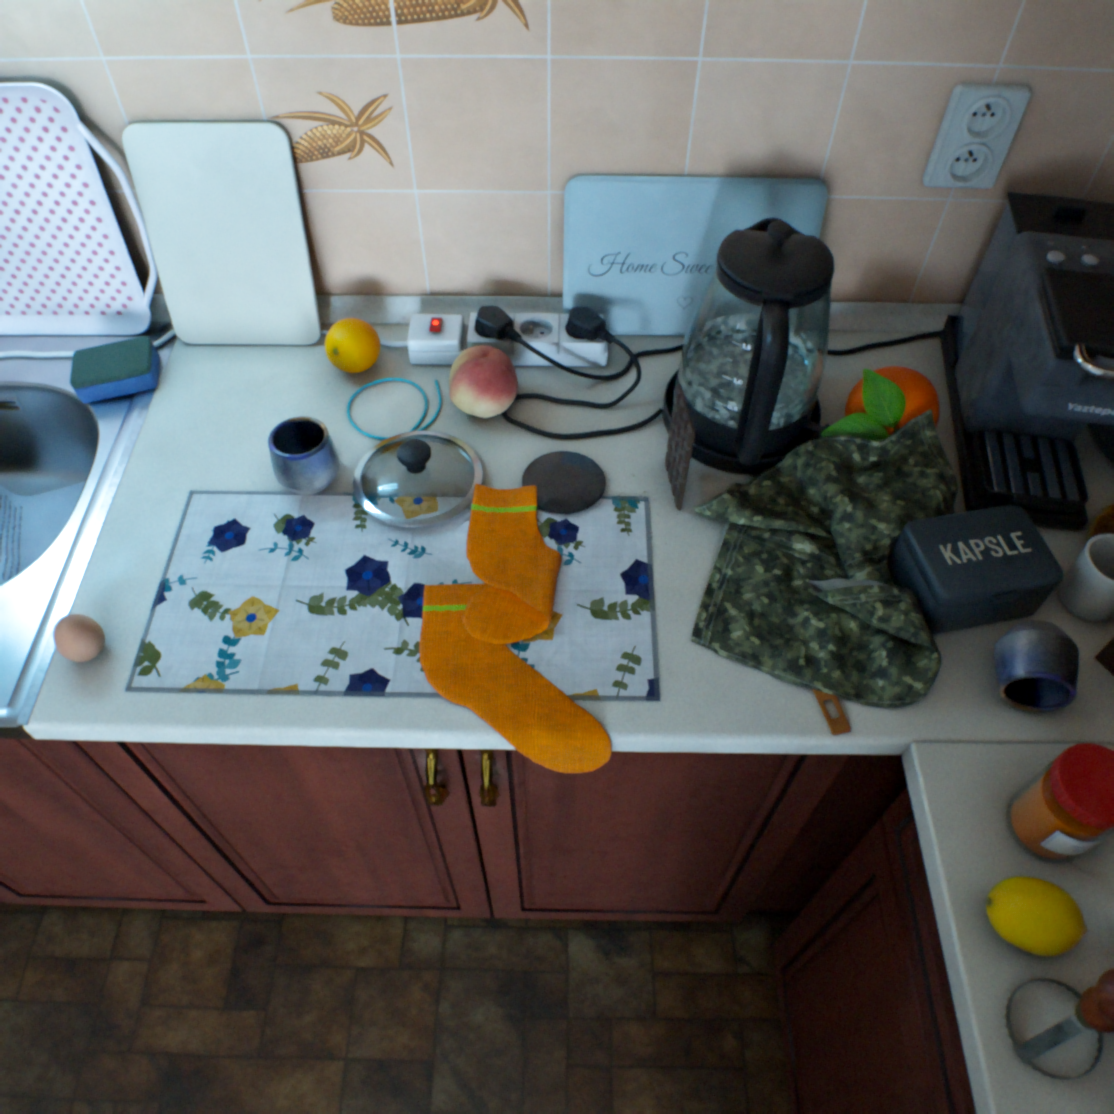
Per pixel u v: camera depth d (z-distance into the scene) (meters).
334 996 1.469
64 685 0.852
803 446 0.979
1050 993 0.694
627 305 1.116
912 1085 0.863
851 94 0.933
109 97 0.947
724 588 0.916
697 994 1.471
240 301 1.095
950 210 1.039
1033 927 0.675
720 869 1.237
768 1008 1.459
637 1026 1.443
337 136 0.980
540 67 0.917
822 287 0.862
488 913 1.420
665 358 1.121
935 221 1.051
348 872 1.279
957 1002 0.710
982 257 1.089
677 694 0.848
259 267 1.066
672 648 0.878
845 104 0.941
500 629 0.882
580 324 1.068
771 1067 1.408
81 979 1.480
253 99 0.948
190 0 0.868
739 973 1.490
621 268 1.083
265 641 0.880
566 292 1.106
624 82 0.928
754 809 1.053
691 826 1.101
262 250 1.053
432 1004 1.462
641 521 0.968
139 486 0.998
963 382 1.025
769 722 0.831
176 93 0.943
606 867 1.237
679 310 1.120
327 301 1.154
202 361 1.118
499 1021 1.448
